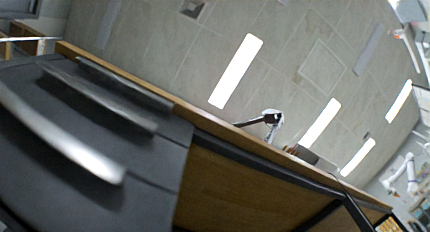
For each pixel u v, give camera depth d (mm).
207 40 2020
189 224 636
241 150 422
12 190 68
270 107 2433
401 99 2210
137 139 241
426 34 611
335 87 2255
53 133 120
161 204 166
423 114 1332
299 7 1762
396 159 2861
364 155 2950
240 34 1978
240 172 480
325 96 2329
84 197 118
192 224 635
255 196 536
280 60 2116
